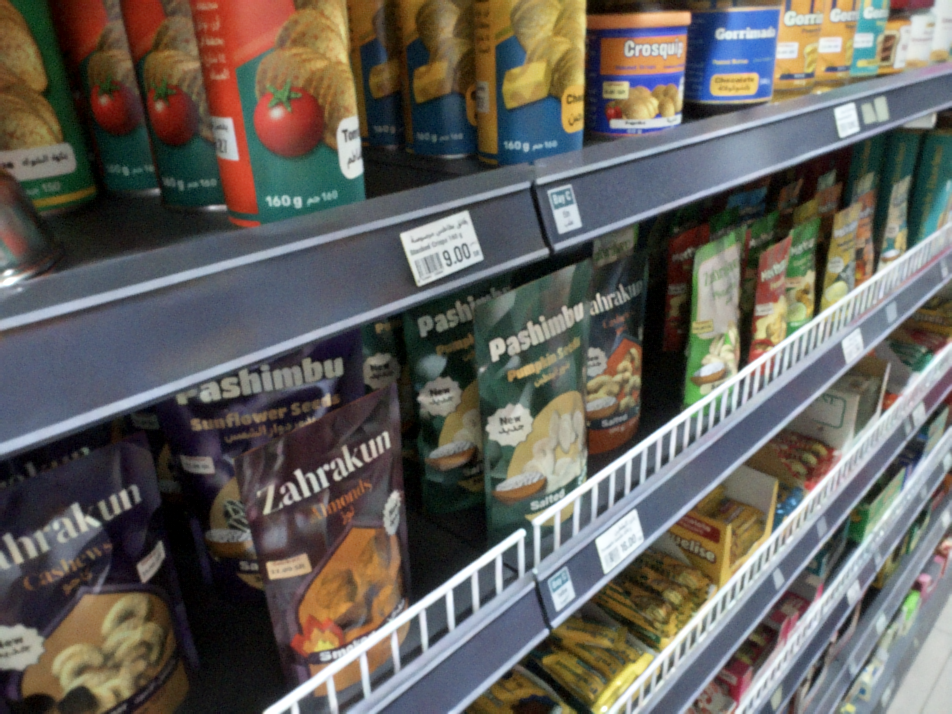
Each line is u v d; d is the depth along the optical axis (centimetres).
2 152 38.7
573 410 59.1
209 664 49.8
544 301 56.1
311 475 43.0
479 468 63.4
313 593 44.0
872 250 105.3
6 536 38.1
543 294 55.8
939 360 145.3
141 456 42.5
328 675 42.6
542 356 55.9
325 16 32.8
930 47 93.2
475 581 50.8
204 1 31.7
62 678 40.3
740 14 60.9
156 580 44.2
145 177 44.6
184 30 36.5
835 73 74.9
